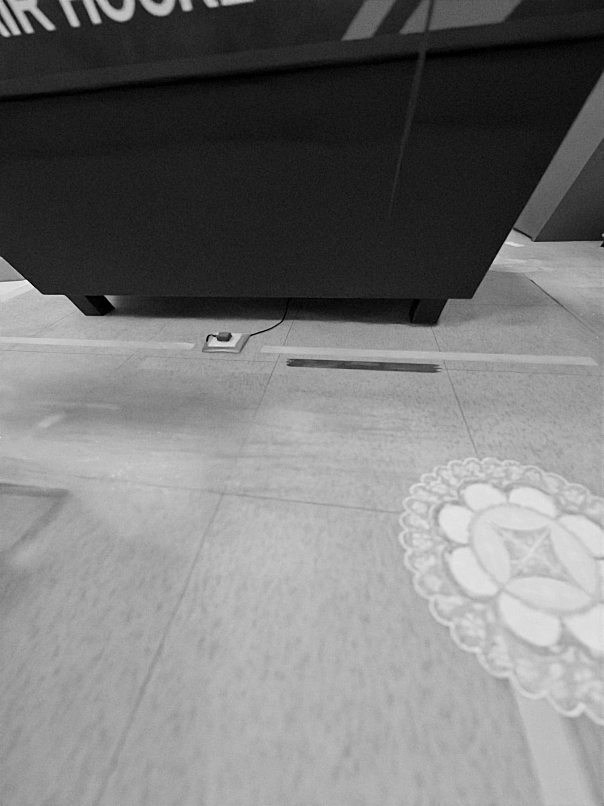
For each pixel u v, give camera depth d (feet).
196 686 0.967
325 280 2.405
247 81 1.423
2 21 1.293
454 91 1.368
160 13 1.219
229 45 1.275
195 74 1.370
